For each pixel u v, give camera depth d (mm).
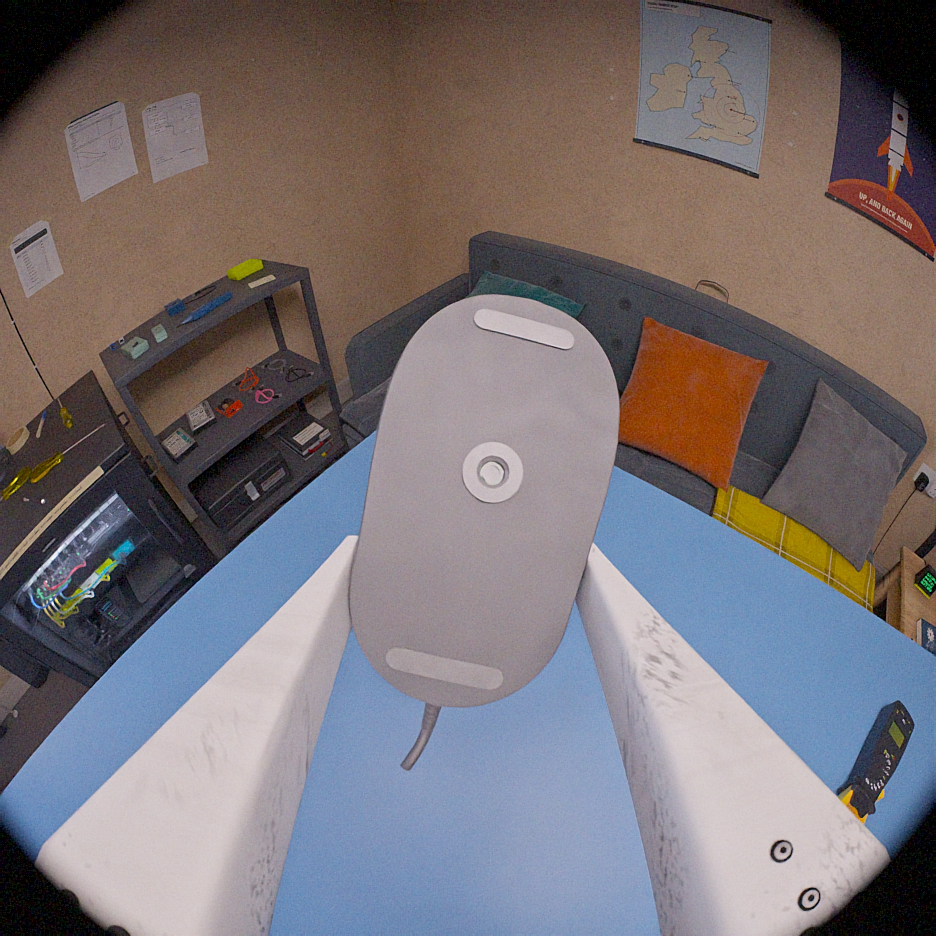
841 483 846
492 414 106
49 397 867
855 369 930
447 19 924
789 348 950
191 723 51
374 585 100
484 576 101
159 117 698
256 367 1532
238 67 771
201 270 1170
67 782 220
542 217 1408
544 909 203
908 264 583
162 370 1226
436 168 1511
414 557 101
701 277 1172
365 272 1806
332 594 93
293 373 1480
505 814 274
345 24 900
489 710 343
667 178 1014
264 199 1210
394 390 106
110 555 790
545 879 226
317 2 744
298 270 1165
